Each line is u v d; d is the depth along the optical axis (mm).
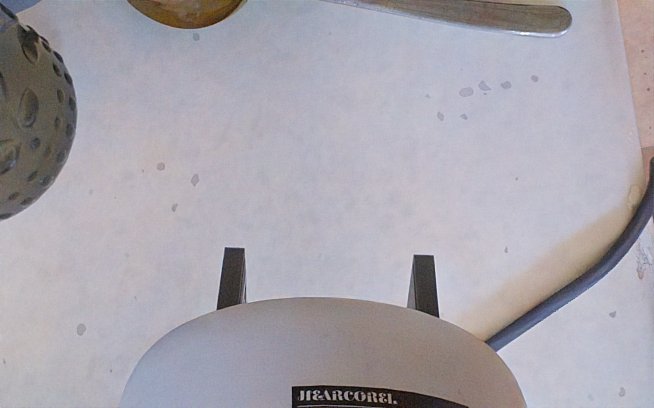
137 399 171
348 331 168
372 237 289
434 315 193
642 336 262
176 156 314
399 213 288
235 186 305
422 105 293
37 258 321
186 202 309
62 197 323
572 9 286
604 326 265
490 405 167
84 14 335
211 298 300
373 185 292
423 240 284
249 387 160
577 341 266
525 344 270
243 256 203
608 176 273
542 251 274
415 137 292
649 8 1194
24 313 318
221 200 306
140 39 327
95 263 314
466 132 287
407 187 289
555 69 284
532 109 283
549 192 277
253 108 309
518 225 277
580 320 267
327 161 298
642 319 263
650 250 269
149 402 167
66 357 310
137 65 325
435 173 288
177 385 166
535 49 287
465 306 277
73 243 318
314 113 303
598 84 279
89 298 312
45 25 339
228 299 194
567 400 264
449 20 291
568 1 287
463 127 288
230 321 173
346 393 158
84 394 306
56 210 322
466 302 277
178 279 305
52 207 323
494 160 283
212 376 164
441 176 287
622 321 264
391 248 287
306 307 173
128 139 320
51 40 337
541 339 269
